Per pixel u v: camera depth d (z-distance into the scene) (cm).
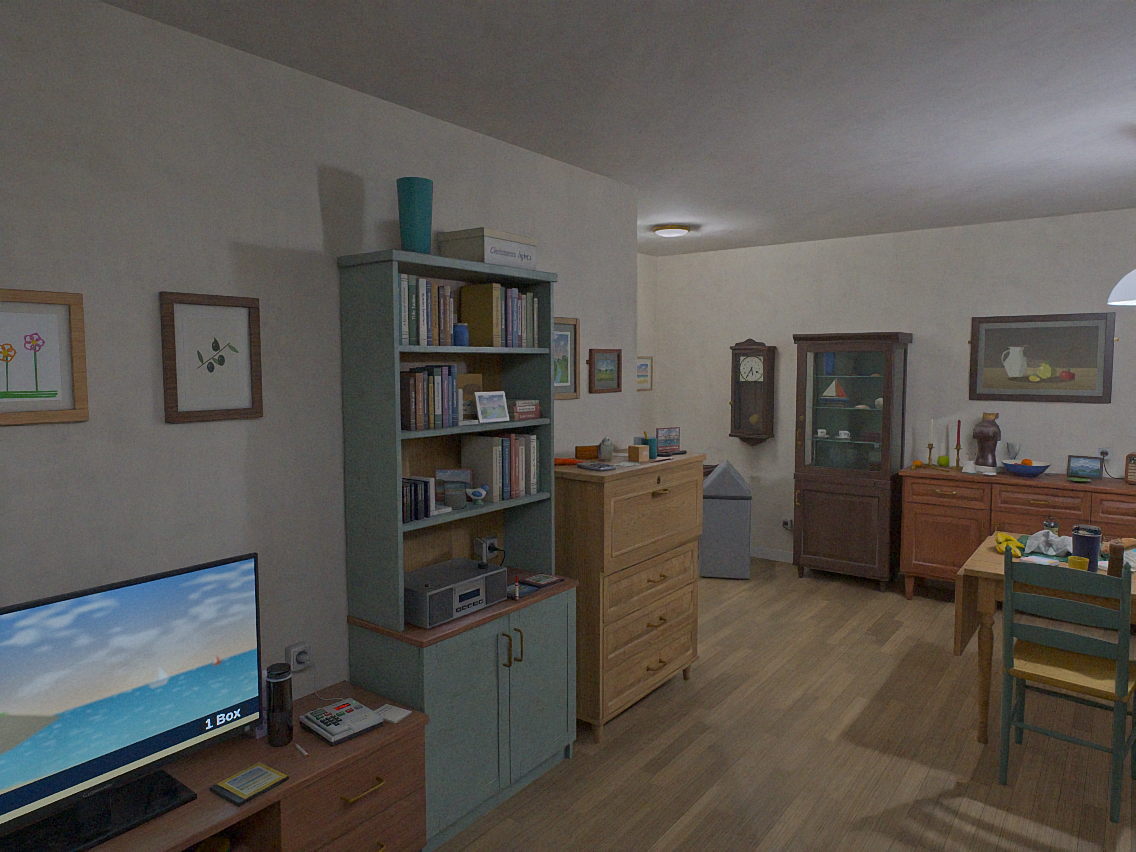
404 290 240.2
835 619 462.7
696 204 433.6
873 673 382.9
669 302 644.7
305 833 196.9
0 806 159.9
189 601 189.8
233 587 199.0
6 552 178.2
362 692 245.0
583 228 355.3
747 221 486.9
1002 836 252.4
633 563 323.8
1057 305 475.2
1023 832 254.5
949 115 277.8
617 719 334.1
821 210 452.1
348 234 250.5
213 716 196.1
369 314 238.5
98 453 193.0
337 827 204.9
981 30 206.6
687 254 631.5
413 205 246.2
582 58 224.4
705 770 292.5
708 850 244.9
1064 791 278.7
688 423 640.5
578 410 358.3
